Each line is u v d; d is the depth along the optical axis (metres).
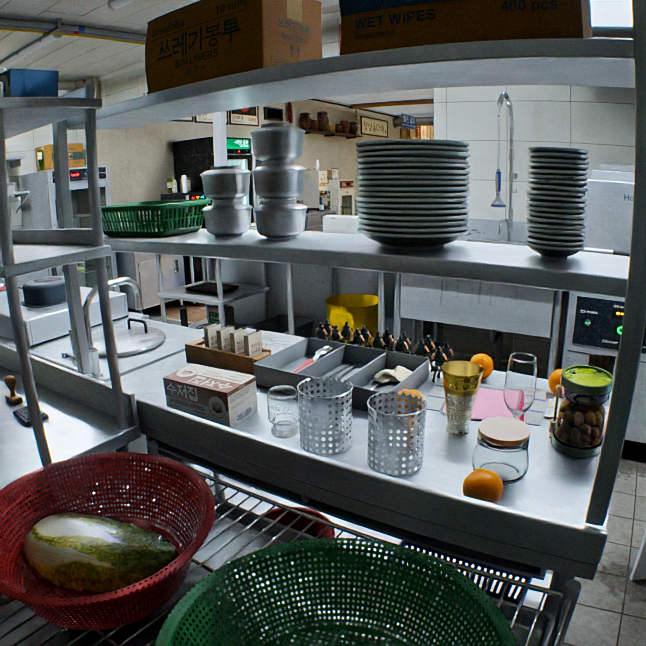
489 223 3.239
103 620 0.625
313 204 7.984
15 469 0.967
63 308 1.927
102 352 1.637
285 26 0.865
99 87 4.931
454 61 0.666
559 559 0.712
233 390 1.156
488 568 1.426
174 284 5.618
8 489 0.795
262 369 1.381
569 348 2.477
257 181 0.972
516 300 2.587
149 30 0.975
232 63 0.872
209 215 1.054
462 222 0.813
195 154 5.766
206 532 0.719
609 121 2.680
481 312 2.707
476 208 3.277
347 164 9.469
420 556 0.662
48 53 3.646
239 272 4.298
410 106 9.375
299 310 4.064
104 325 1.087
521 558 0.748
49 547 0.722
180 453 1.422
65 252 0.983
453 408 1.091
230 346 1.542
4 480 0.923
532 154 0.715
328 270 3.759
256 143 0.951
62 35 3.129
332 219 3.838
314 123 8.083
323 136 8.671
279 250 0.906
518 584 0.733
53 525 0.780
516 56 0.617
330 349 1.508
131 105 1.021
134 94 4.682
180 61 0.942
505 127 3.033
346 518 1.137
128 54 4.136
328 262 0.859
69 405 1.283
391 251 0.826
